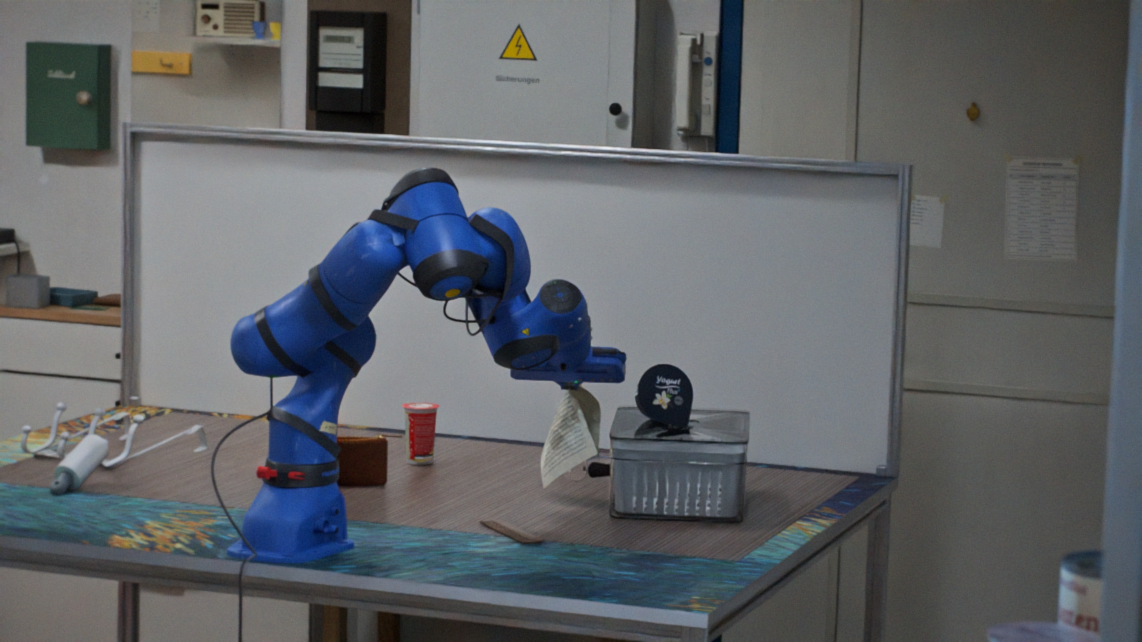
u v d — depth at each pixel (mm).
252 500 4939
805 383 5375
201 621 6280
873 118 5853
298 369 4524
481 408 5613
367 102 6150
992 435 5845
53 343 6328
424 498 4998
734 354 5417
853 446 5358
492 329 4711
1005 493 5850
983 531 5876
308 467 4543
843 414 5357
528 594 4309
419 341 5642
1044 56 5714
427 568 4458
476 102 6033
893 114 5838
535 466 5323
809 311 5356
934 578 5925
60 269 6591
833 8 5855
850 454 5362
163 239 5814
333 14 6153
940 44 5786
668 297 5450
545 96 5976
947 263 5835
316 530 4527
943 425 5879
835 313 5339
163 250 5817
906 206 5246
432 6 6042
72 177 6550
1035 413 5808
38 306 6346
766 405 5408
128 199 5808
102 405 6303
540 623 4318
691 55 5917
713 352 5432
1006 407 5828
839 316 5337
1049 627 1794
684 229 5422
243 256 5755
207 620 6274
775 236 5361
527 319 4689
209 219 5772
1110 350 5738
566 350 4769
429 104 6072
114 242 6532
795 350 5374
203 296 5797
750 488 5169
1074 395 5770
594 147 5449
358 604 4421
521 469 5290
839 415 5360
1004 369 5820
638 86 5923
